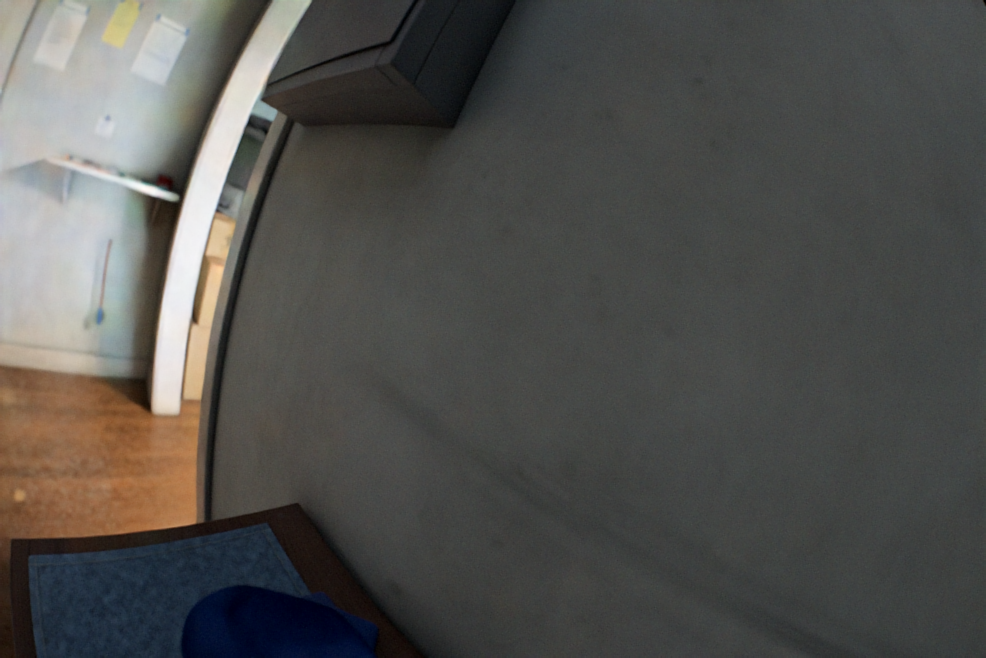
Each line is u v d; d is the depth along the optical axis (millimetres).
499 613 228
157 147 967
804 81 138
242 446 466
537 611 214
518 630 219
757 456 157
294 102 351
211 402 531
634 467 195
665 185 197
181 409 1293
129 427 939
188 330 1359
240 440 471
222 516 527
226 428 511
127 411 993
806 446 140
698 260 185
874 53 90
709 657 148
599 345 214
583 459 212
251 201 494
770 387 157
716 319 178
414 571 271
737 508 159
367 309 322
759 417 159
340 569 296
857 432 120
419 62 227
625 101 213
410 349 290
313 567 279
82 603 78
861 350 123
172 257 1037
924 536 69
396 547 283
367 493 305
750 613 141
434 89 252
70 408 700
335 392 338
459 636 243
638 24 208
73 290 773
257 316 458
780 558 138
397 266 307
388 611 284
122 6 449
